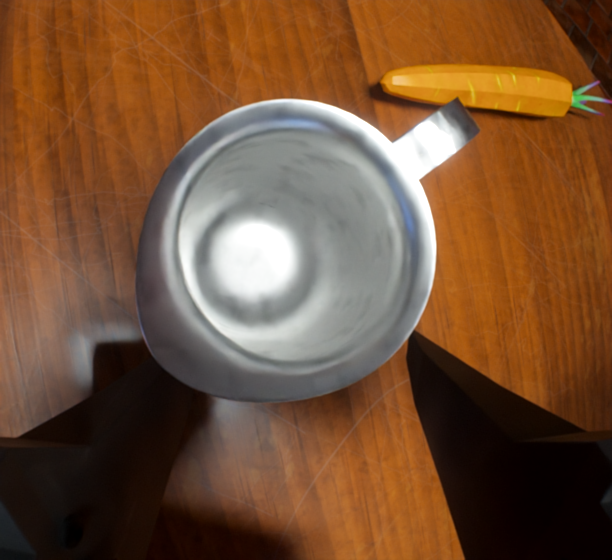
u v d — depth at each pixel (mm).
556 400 237
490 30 249
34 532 51
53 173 160
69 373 156
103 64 170
